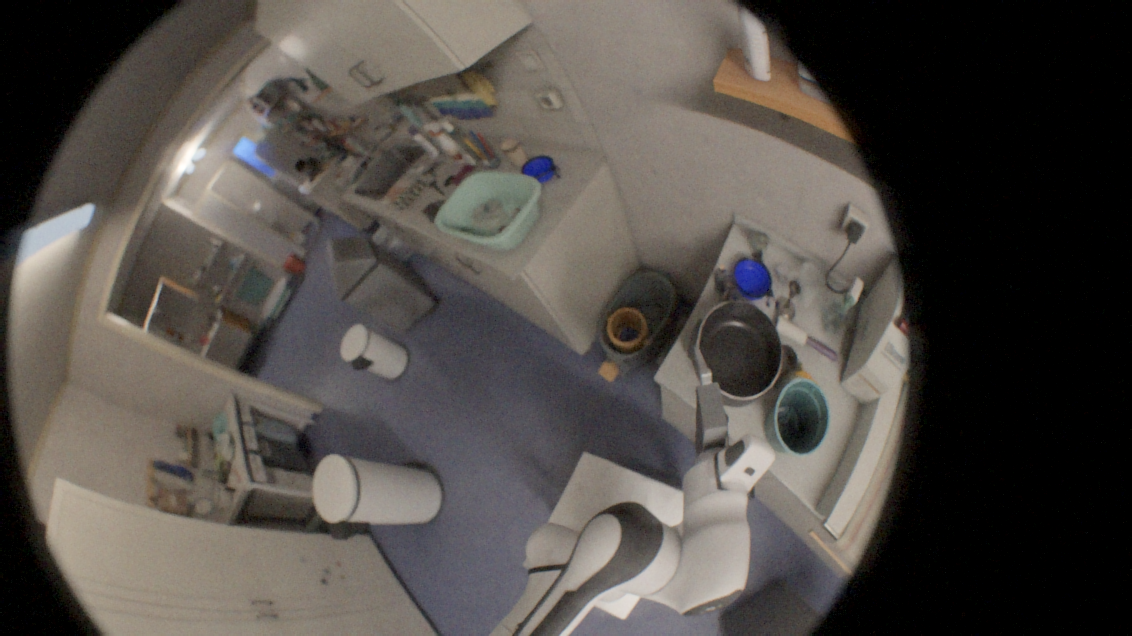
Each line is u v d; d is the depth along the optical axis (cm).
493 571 156.0
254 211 435.0
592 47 52.6
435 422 214.2
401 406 235.9
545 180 107.4
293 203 438.6
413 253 292.3
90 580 37.6
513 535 158.8
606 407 156.5
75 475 84.6
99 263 110.8
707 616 82.8
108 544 56.9
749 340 61.2
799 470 43.1
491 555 160.6
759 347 58.8
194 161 310.0
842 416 37.5
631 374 154.1
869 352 27.0
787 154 35.1
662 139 68.9
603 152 95.7
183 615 63.3
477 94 97.4
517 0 47.2
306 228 508.3
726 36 22.9
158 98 77.7
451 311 239.8
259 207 436.8
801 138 27.9
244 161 383.1
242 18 82.7
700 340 68.7
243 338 398.7
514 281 119.9
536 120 102.7
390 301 231.8
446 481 194.1
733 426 59.4
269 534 142.5
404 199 158.0
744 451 24.3
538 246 102.5
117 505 74.6
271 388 251.9
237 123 330.7
